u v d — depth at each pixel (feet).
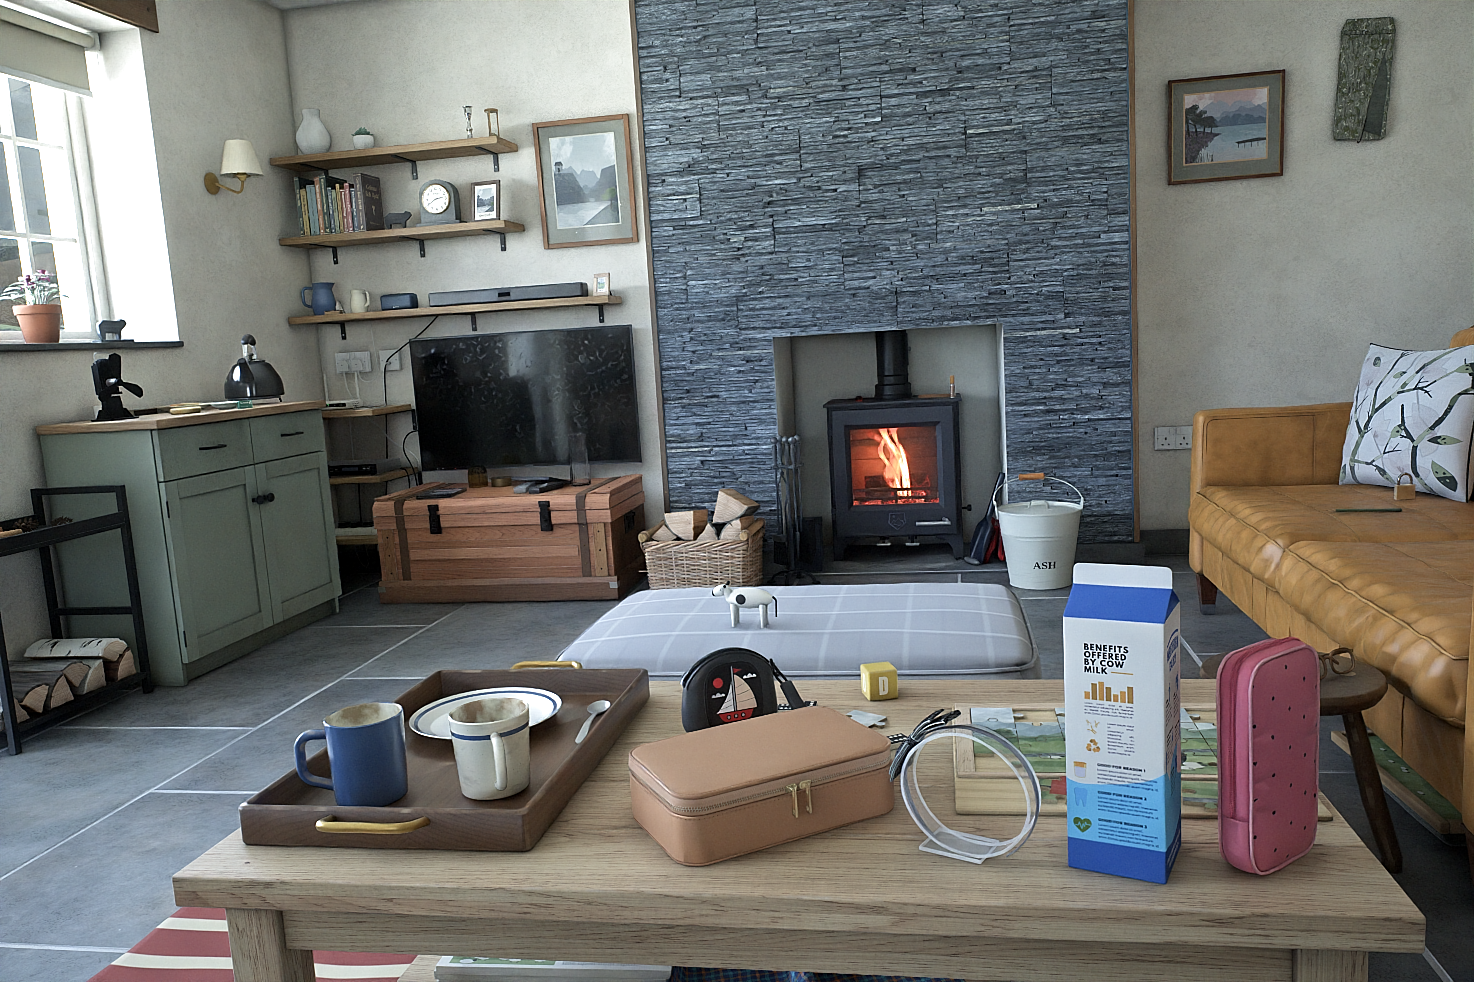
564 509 13.332
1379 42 12.787
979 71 12.887
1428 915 5.485
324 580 13.262
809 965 3.270
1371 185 13.057
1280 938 2.884
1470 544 7.434
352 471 14.718
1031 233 13.028
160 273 12.719
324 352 15.710
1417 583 6.455
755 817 3.374
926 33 12.930
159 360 12.471
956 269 13.234
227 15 13.901
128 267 12.779
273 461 12.292
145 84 12.414
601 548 13.332
